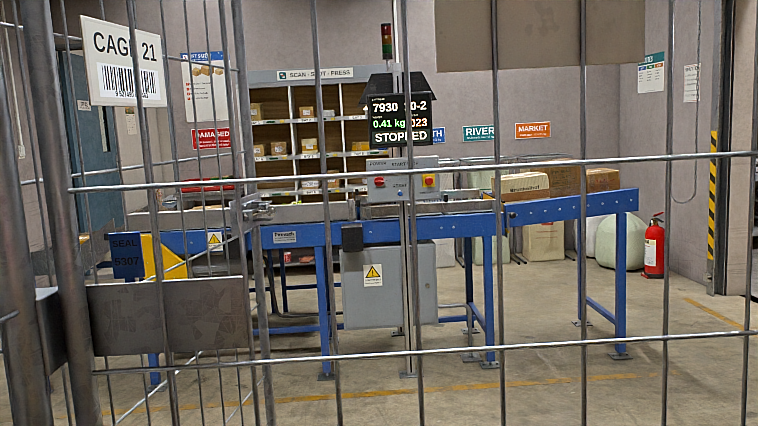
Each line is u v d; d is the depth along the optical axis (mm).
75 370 456
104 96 659
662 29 4552
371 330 3653
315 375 3035
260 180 445
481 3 441
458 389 2791
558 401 2624
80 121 5493
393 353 468
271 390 1147
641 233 4632
